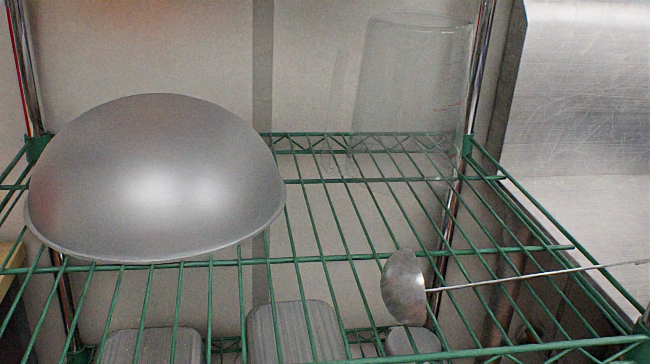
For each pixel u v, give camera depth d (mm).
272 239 885
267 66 760
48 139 724
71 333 410
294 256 517
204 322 935
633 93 812
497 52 807
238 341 938
